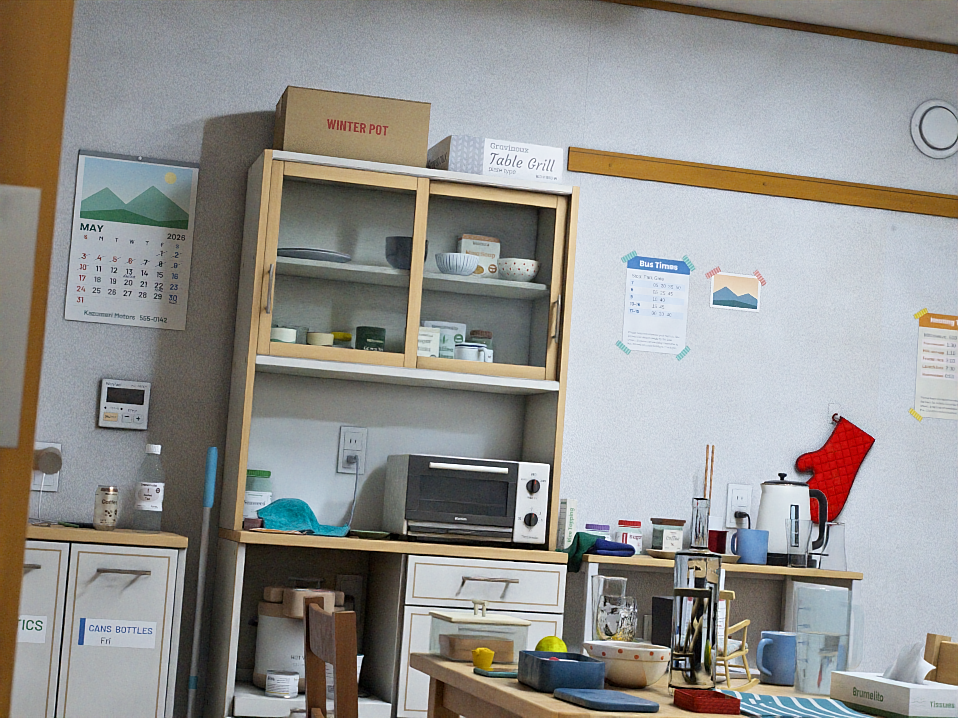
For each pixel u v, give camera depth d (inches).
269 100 185.74
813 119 201.80
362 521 184.90
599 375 193.33
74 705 160.16
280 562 182.44
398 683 169.13
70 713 160.03
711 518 190.25
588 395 192.87
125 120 181.76
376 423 185.90
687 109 197.88
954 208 205.37
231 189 184.15
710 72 198.86
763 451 197.78
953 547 203.13
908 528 201.81
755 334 198.37
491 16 192.60
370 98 176.92
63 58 25.09
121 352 180.25
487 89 191.98
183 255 182.30
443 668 121.70
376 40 189.11
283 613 171.32
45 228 24.89
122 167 181.23
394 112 177.37
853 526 200.06
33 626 159.64
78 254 179.57
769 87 200.62
